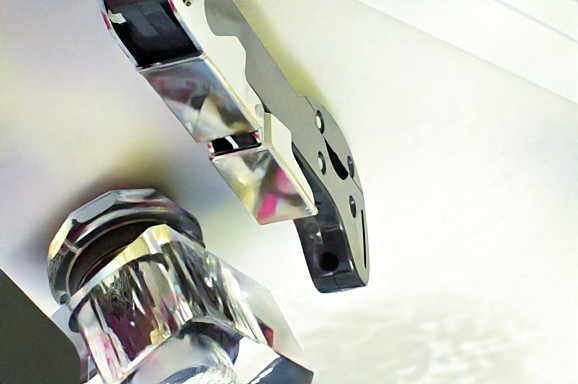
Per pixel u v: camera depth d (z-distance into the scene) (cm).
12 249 40.0
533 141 45.6
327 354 48.6
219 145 35.6
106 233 39.3
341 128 41.8
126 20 30.9
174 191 40.9
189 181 40.9
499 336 51.9
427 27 40.3
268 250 44.1
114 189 40.0
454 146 44.3
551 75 43.6
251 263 44.2
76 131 38.1
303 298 46.2
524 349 53.1
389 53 40.6
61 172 38.8
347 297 47.1
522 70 43.0
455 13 40.4
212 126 33.8
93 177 39.4
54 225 40.0
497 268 49.2
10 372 16.4
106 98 37.8
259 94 34.9
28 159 38.1
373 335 48.9
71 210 39.9
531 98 44.2
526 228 48.4
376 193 44.3
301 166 37.5
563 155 46.6
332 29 39.2
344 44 39.7
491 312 50.8
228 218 42.5
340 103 41.2
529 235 48.7
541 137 45.6
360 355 49.3
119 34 31.1
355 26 39.5
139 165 39.8
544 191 47.4
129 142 39.1
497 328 51.6
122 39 31.2
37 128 37.5
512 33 41.8
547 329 52.9
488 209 46.9
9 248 39.9
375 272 46.8
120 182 39.9
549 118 45.1
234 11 34.3
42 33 35.6
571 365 55.2
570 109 45.2
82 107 37.6
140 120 38.7
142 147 39.4
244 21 34.8
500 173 46.0
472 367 52.6
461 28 40.8
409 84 41.7
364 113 41.8
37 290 41.4
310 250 39.9
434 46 41.1
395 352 50.0
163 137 39.4
